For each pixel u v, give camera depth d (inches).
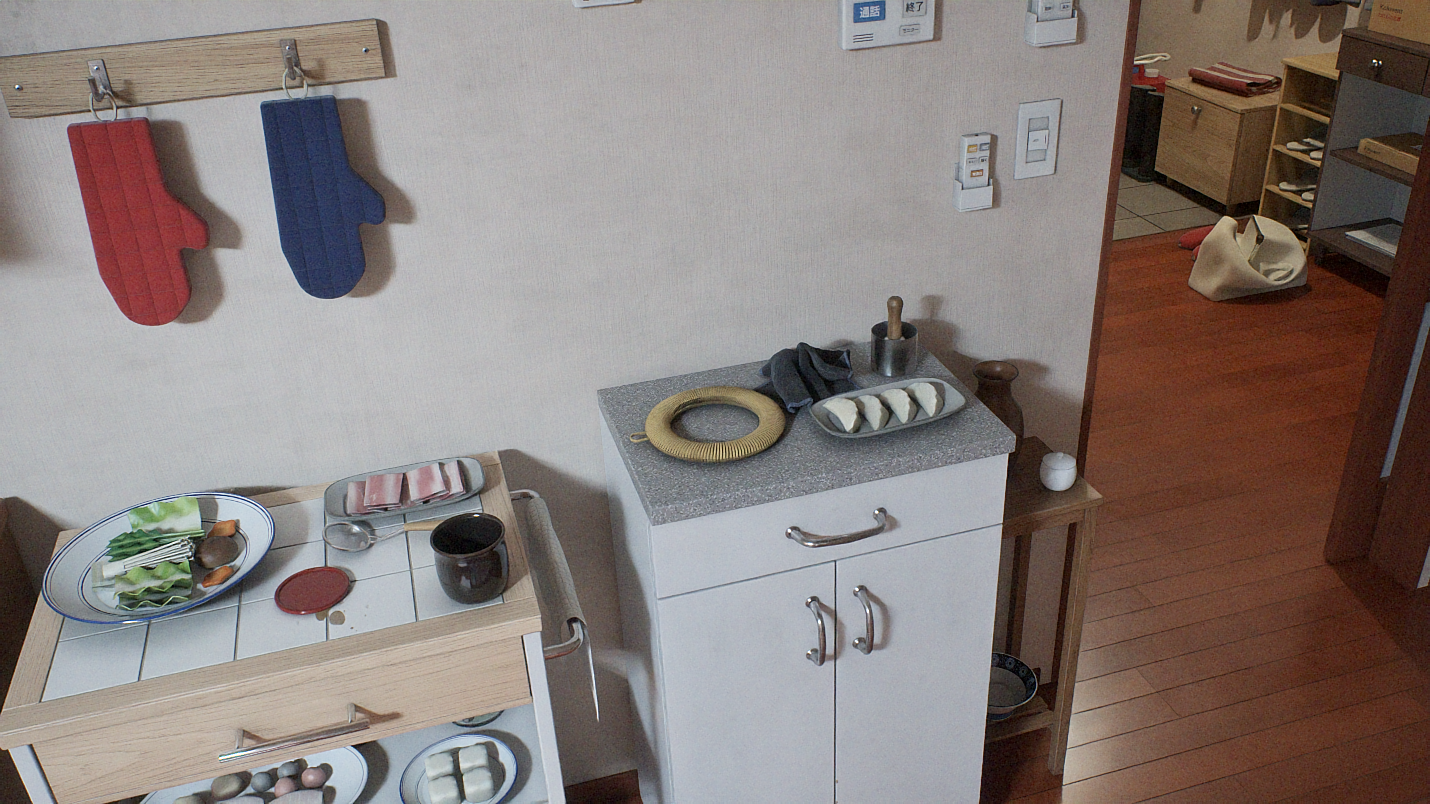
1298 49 178.85
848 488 64.34
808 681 70.04
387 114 62.00
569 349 71.06
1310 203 166.55
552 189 66.31
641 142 66.53
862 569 67.26
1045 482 77.01
